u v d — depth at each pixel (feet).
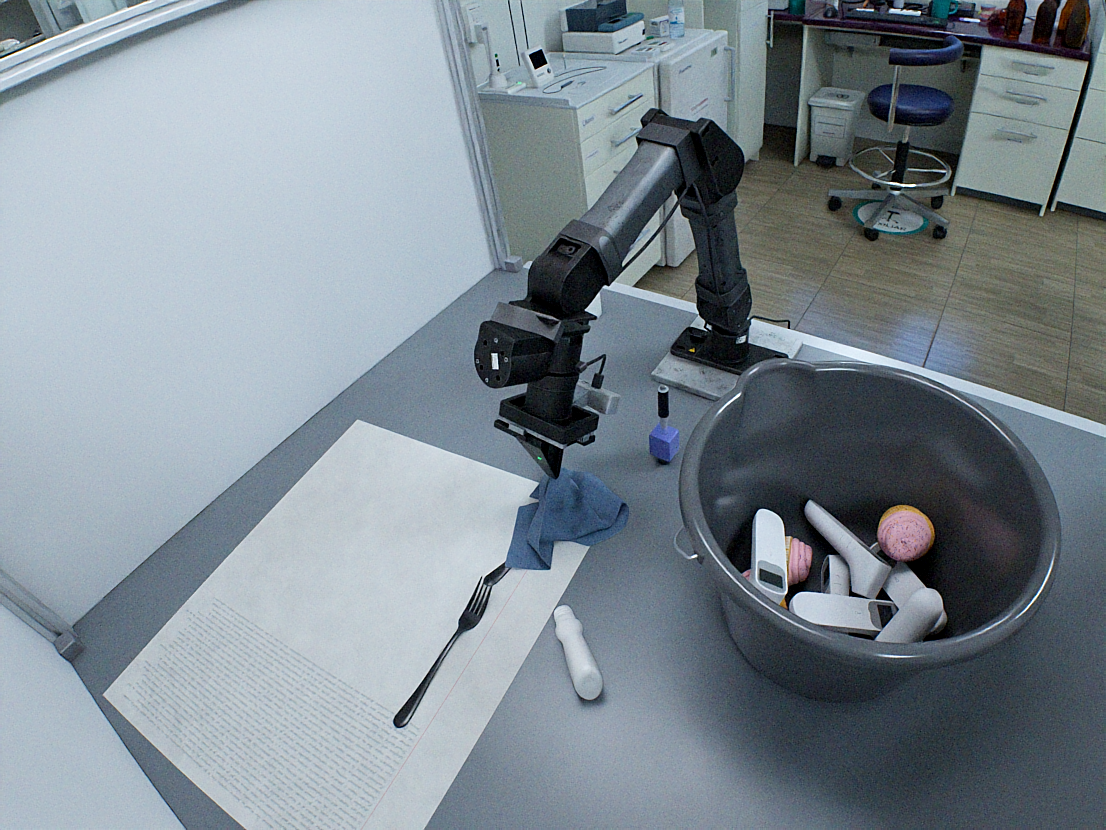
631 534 2.735
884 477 2.325
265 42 2.669
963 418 1.979
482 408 3.473
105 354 2.549
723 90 7.716
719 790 1.931
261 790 2.106
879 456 2.298
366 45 3.104
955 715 1.956
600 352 3.686
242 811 2.052
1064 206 8.349
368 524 2.979
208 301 2.881
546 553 2.682
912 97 7.415
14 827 1.097
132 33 2.127
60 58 1.955
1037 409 2.890
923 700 2.018
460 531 2.876
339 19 2.925
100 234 2.378
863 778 1.874
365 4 3.009
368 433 3.453
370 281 3.669
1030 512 1.691
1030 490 1.713
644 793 1.962
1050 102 7.308
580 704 2.220
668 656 2.306
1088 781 1.693
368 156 3.363
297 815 2.030
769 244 8.584
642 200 2.202
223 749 2.234
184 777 2.160
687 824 1.870
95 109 2.196
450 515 2.953
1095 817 1.612
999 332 6.629
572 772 2.046
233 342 3.061
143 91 2.322
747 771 1.961
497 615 2.535
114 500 2.769
